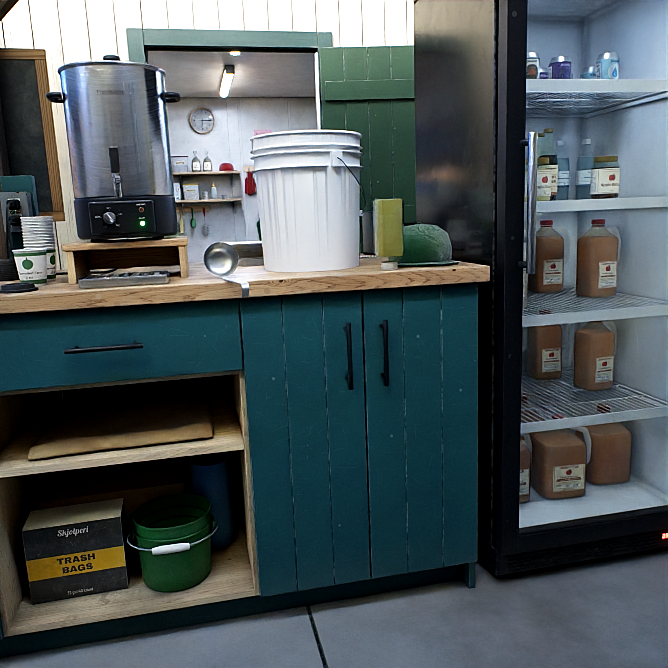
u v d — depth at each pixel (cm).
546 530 178.9
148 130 154.5
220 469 183.8
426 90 203.6
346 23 378.0
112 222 150.7
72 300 140.2
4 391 144.2
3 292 141.5
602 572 186.2
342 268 168.2
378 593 180.4
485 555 187.2
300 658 155.3
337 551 167.5
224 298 147.5
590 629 161.5
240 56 566.9
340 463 163.3
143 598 164.2
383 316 158.9
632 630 160.5
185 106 748.1
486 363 176.3
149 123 154.6
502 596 176.7
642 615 166.2
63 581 164.1
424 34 201.5
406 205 390.1
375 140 383.5
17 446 162.1
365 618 169.5
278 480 160.4
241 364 153.1
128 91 150.1
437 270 157.7
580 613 168.0
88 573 165.4
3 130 243.9
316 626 167.1
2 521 155.5
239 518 205.7
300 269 165.4
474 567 180.1
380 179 387.9
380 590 180.4
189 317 148.5
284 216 163.4
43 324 141.7
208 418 173.7
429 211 209.4
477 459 171.9
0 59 241.6
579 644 156.2
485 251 171.4
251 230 790.0
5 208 188.3
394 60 375.6
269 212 166.2
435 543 173.6
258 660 155.2
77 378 145.3
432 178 204.5
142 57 355.1
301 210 161.8
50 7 343.0
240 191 778.8
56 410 188.6
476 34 166.6
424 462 168.6
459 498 172.8
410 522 170.8
